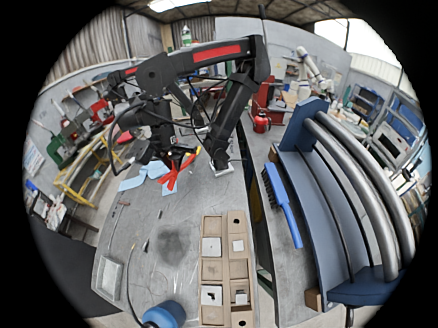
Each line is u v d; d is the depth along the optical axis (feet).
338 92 8.269
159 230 0.979
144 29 5.743
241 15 8.298
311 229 0.732
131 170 1.544
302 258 0.763
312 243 0.672
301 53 2.654
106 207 3.813
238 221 0.950
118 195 1.233
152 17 5.158
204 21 9.198
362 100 5.214
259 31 5.157
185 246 0.892
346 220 0.717
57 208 1.327
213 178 1.398
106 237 0.840
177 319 0.380
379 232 0.251
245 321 0.410
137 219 1.037
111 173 5.293
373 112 4.943
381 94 3.297
